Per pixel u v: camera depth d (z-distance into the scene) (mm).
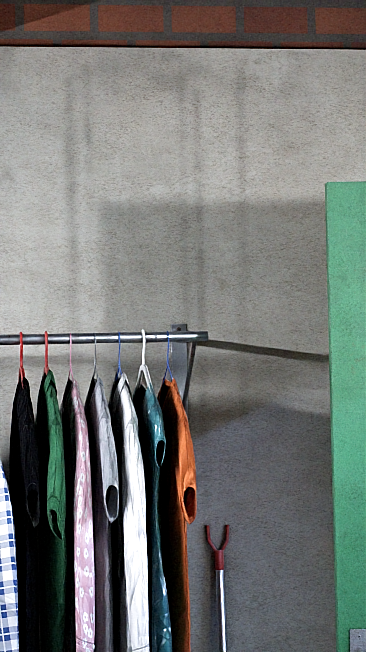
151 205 4353
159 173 4358
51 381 3886
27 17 4488
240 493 4366
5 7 4479
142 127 4355
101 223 4331
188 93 4377
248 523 4367
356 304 3652
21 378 3901
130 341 3998
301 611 4381
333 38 4618
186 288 4360
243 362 4378
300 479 4392
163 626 3767
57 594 3771
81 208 4324
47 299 4303
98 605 3845
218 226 4379
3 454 4273
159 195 4357
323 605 4391
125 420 3798
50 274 4306
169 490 3881
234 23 4576
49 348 4300
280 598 4374
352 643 3626
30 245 4300
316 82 4432
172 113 4369
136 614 3739
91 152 4332
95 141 4335
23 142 4306
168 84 4369
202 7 4563
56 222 4313
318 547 4394
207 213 4375
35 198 4306
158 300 4348
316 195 4422
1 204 4292
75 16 4508
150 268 4347
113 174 4340
